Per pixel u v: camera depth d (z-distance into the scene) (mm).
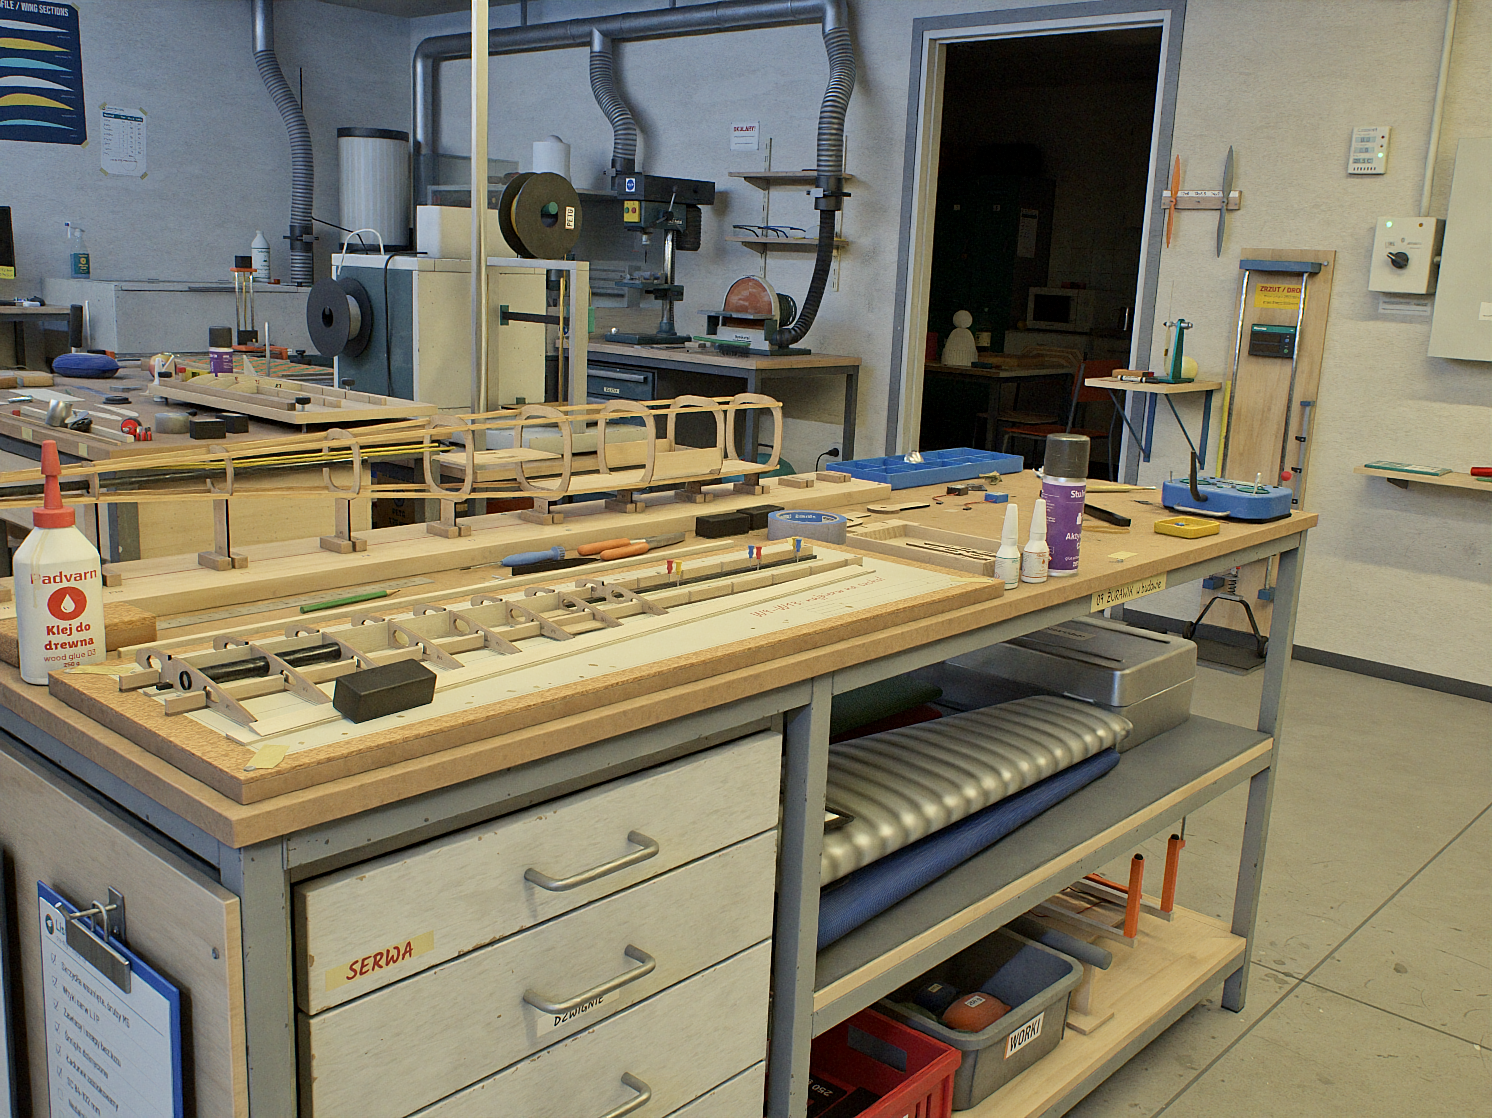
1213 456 4681
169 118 6479
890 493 2141
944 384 9227
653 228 5822
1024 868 1695
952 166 9209
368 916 978
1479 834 3168
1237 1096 2109
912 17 5249
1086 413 8435
